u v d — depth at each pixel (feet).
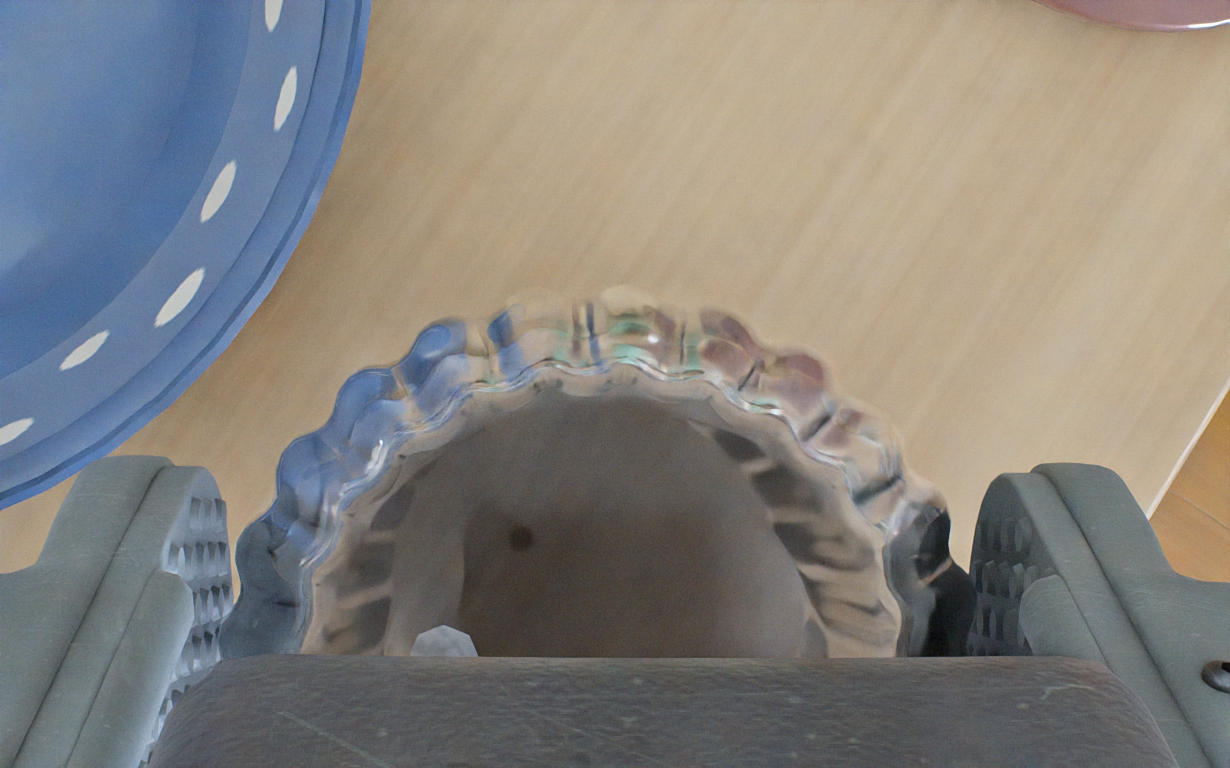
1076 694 0.175
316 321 0.765
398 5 0.771
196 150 0.730
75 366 0.710
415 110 0.770
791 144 0.776
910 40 0.780
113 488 0.447
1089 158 0.782
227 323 0.696
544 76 0.773
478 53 0.772
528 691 0.174
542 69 0.773
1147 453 0.778
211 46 0.737
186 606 0.409
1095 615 0.402
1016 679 0.178
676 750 0.165
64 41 0.743
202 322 0.699
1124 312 0.780
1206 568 3.599
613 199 0.772
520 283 0.769
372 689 0.174
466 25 0.772
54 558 0.413
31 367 0.716
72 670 0.368
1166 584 0.410
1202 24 0.759
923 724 0.170
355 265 0.766
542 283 0.769
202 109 0.734
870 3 0.780
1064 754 0.165
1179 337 0.781
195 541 0.462
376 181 0.768
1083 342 0.779
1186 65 0.786
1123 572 0.416
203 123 0.732
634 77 0.774
